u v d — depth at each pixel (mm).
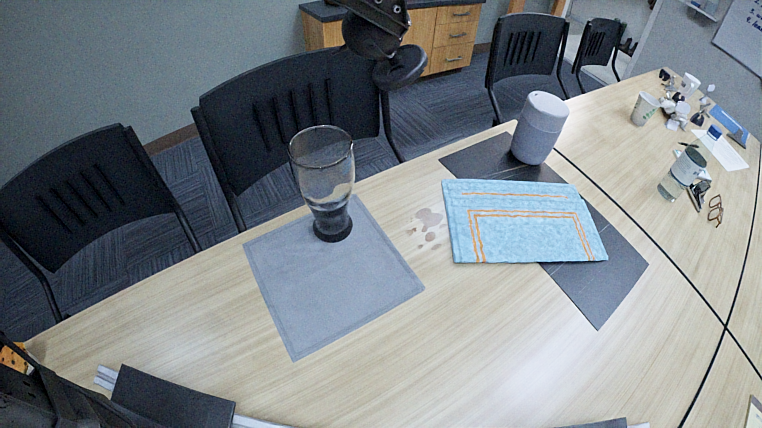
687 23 1546
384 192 564
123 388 301
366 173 1627
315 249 487
